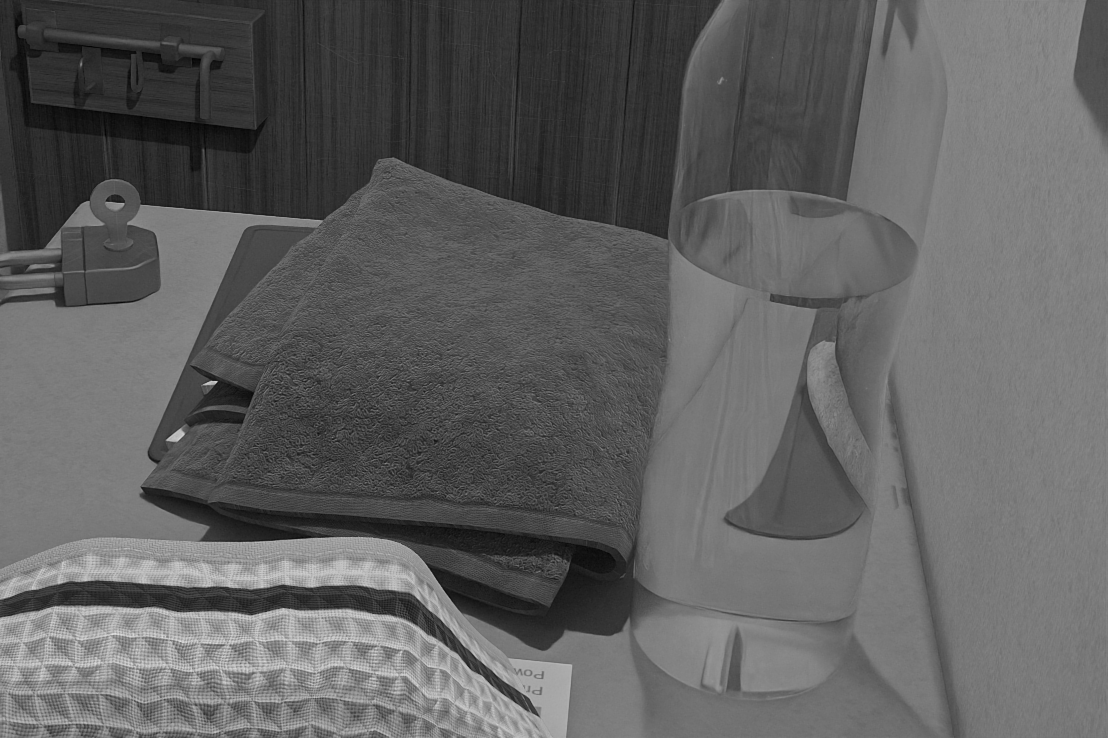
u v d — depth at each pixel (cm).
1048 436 47.5
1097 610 41.3
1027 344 51.0
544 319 64.0
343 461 60.9
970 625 55.5
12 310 76.0
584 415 60.4
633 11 197.5
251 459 61.4
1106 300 42.9
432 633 47.3
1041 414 48.6
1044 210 50.4
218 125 208.0
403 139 210.1
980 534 55.2
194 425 66.8
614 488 58.8
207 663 44.3
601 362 62.4
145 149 217.1
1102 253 43.7
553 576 57.1
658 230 210.1
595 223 70.9
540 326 63.5
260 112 208.2
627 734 53.6
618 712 54.5
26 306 76.4
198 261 81.4
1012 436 51.9
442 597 50.0
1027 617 48.1
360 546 47.6
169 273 80.1
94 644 44.0
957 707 56.3
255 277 79.9
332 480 60.7
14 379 70.7
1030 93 53.7
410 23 202.9
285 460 61.3
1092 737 40.7
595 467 59.2
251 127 207.2
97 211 77.1
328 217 71.2
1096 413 42.9
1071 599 43.7
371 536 59.6
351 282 65.6
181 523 62.3
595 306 65.4
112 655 43.9
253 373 64.2
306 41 206.1
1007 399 53.1
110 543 46.7
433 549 59.0
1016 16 56.9
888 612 60.0
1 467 64.9
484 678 49.8
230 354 65.3
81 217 85.0
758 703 55.3
